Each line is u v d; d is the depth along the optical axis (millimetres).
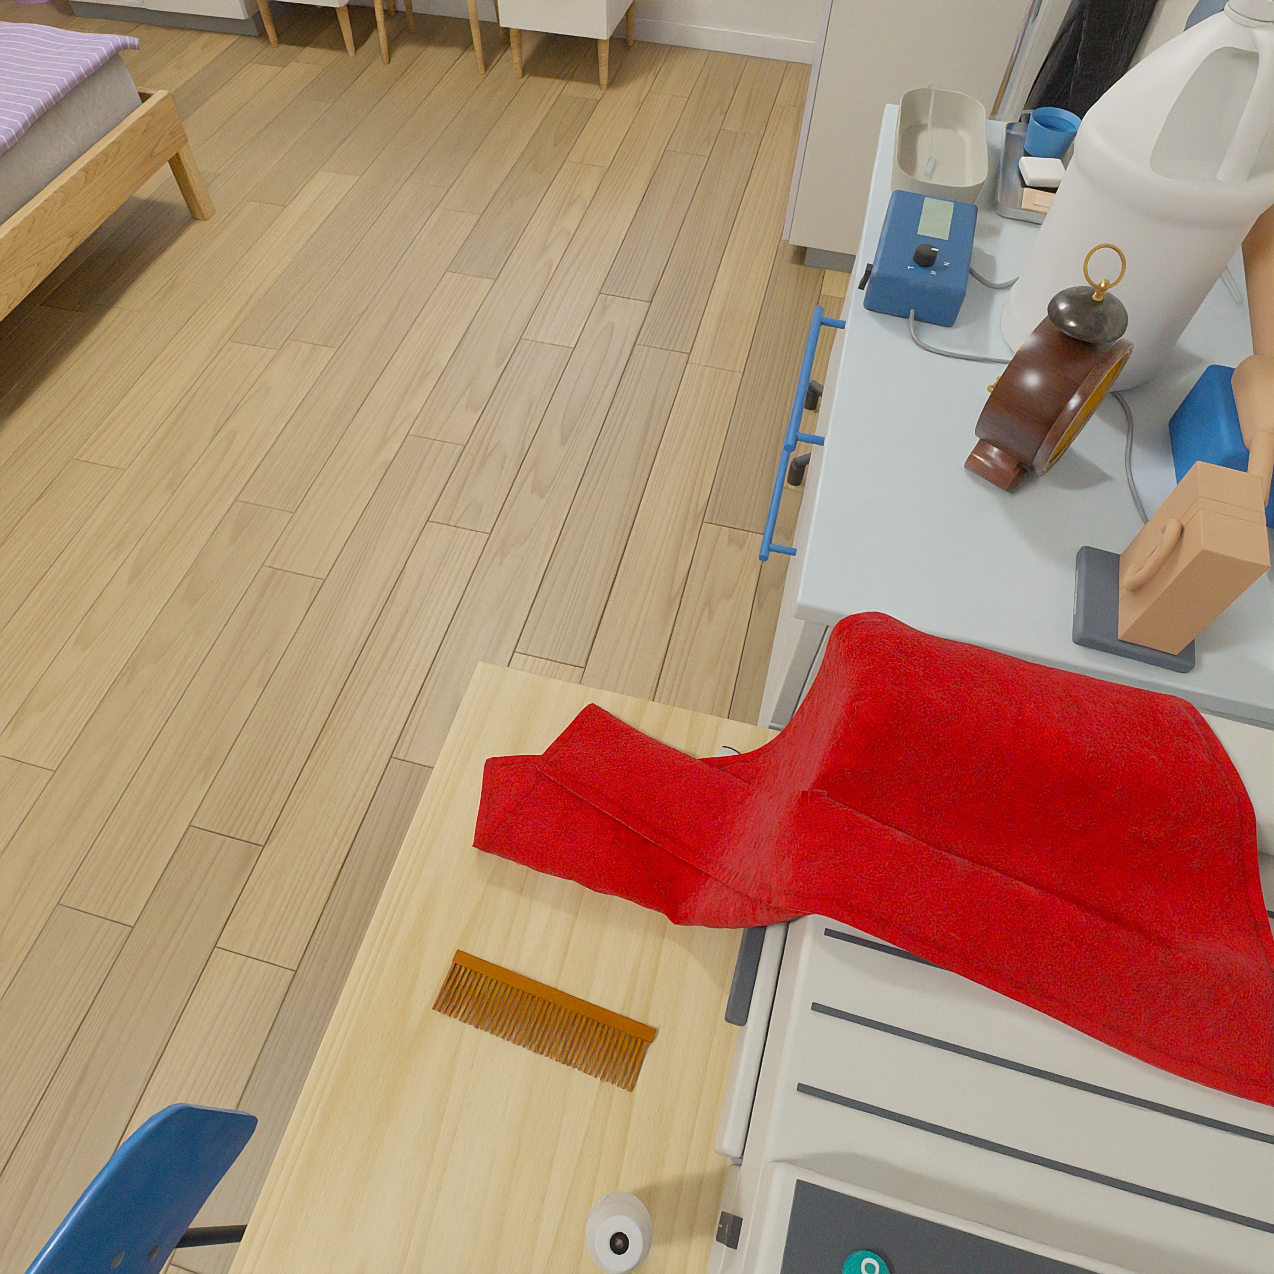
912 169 954
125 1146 488
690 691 1553
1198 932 459
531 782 645
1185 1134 410
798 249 2304
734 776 647
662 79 2825
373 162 2511
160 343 2051
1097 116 636
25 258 1806
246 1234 502
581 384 1992
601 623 1630
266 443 1873
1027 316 755
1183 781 463
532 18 2601
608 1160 528
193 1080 1193
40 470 1820
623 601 1659
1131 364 732
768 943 538
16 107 1738
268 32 2877
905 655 503
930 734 481
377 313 2123
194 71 2821
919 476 700
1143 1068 426
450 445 1878
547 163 2520
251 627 1610
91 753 1463
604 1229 378
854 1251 349
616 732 673
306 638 1599
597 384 1993
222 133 2597
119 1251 522
